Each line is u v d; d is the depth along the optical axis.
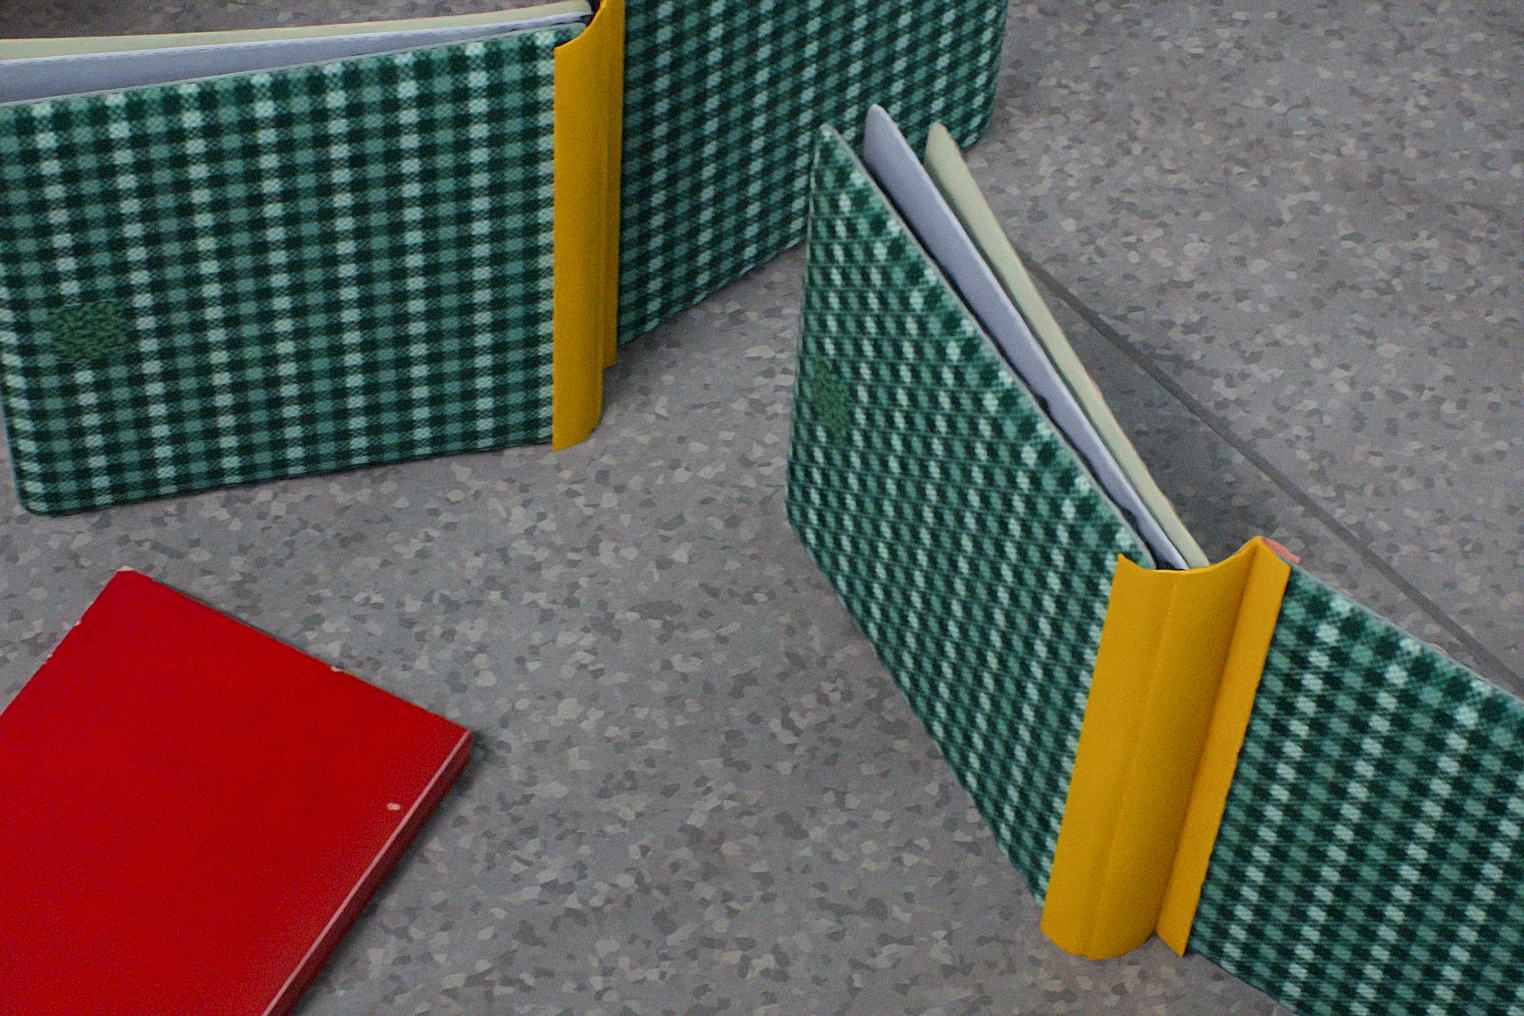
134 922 0.898
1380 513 1.026
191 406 0.968
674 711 0.968
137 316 0.934
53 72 0.881
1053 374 0.835
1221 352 1.062
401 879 0.929
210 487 1.001
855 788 0.955
